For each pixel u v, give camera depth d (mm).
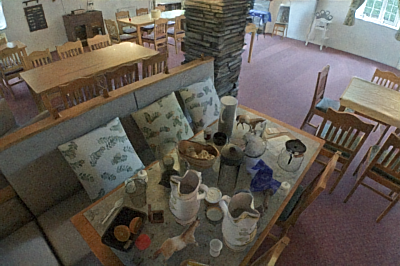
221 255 872
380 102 1992
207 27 2080
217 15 1908
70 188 1427
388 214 1836
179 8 7490
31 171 1194
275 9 6614
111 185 1414
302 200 1341
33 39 4732
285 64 4756
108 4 5737
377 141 2525
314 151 1391
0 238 1144
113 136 1435
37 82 2088
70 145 1281
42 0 4478
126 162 1480
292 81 4044
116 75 2144
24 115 2915
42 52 2627
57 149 1280
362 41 5568
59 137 1267
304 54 5437
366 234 1691
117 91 1506
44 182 1275
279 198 1100
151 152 1782
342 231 1722
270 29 7040
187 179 923
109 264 824
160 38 4499
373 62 5431
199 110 1940
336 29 5874
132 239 909
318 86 2332
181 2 7499
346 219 1811
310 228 1751
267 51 5441
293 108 3265
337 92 3784
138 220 923
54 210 1318
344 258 1542
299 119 3034
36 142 1171
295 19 6374
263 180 1186
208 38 2096
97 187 1353
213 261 852
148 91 1664
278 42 6199
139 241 846
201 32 2155
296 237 1690
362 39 5544
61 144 1290
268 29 7078
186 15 2138
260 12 5947
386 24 5126
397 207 1892
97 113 1409
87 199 1391
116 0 5852
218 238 929
